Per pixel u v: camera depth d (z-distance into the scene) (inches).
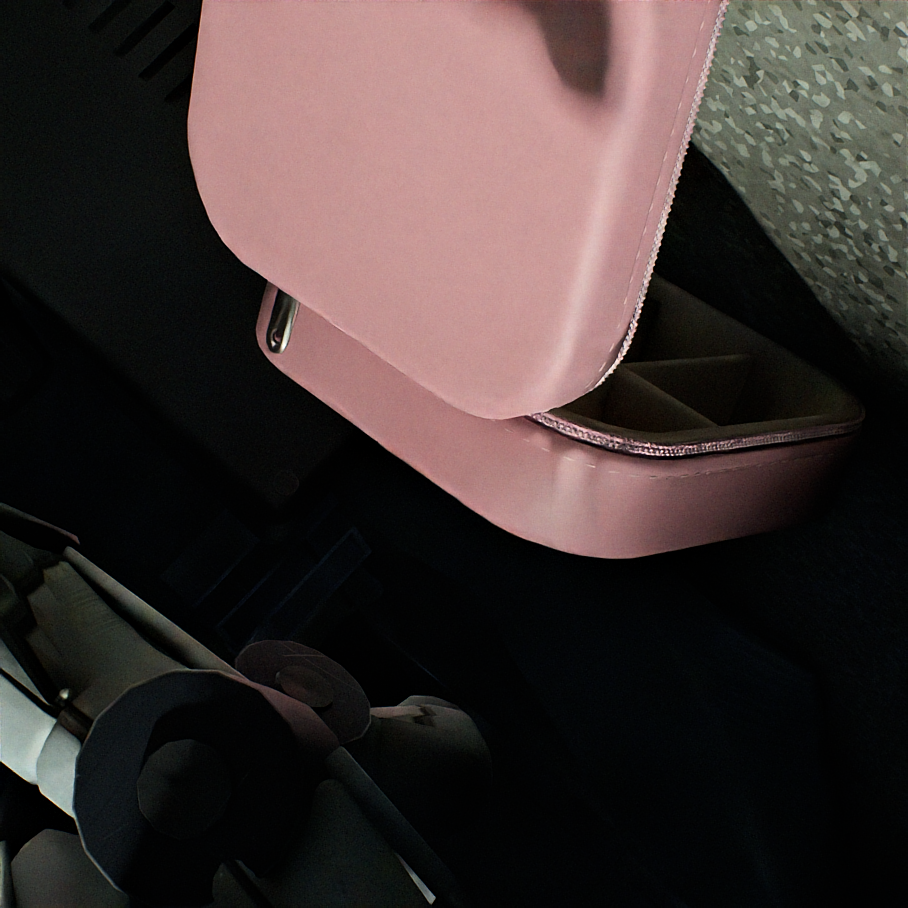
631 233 10.99
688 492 13.03
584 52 10.57
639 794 40.10
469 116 11.34
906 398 14.68
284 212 12.81
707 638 23.99
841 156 12.38
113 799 5.15
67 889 5.73
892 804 25.70
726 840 36.33
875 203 12.55
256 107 12.78
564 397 11.66
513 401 11.64
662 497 12.83
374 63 11.84
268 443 18.65
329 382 13.75
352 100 12.06
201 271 18.82
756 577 21.77
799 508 14.35
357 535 43.11
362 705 7.05
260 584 41.24
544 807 62.92
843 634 21.01
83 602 5.48
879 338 14.17
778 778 25.97
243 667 6.90
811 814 27.08
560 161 10.89
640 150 10.65
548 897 61.47
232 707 5.16
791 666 22.98
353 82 12.02
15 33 18.96
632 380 14.15
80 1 19.09
